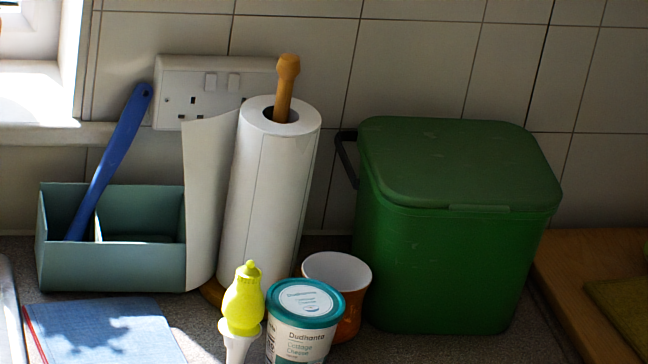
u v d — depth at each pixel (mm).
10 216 2291
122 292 2235
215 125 2158
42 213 2191
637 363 2233
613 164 2458
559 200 2177
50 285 2199
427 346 2236
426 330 2250
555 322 2320
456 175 2183
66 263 2187
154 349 2133
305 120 2157
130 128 2222
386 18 2262
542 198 2168
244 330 2099
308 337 2082
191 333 2186
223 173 2209
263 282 2218
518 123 2389
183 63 2206
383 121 2266
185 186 2170
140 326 2166
